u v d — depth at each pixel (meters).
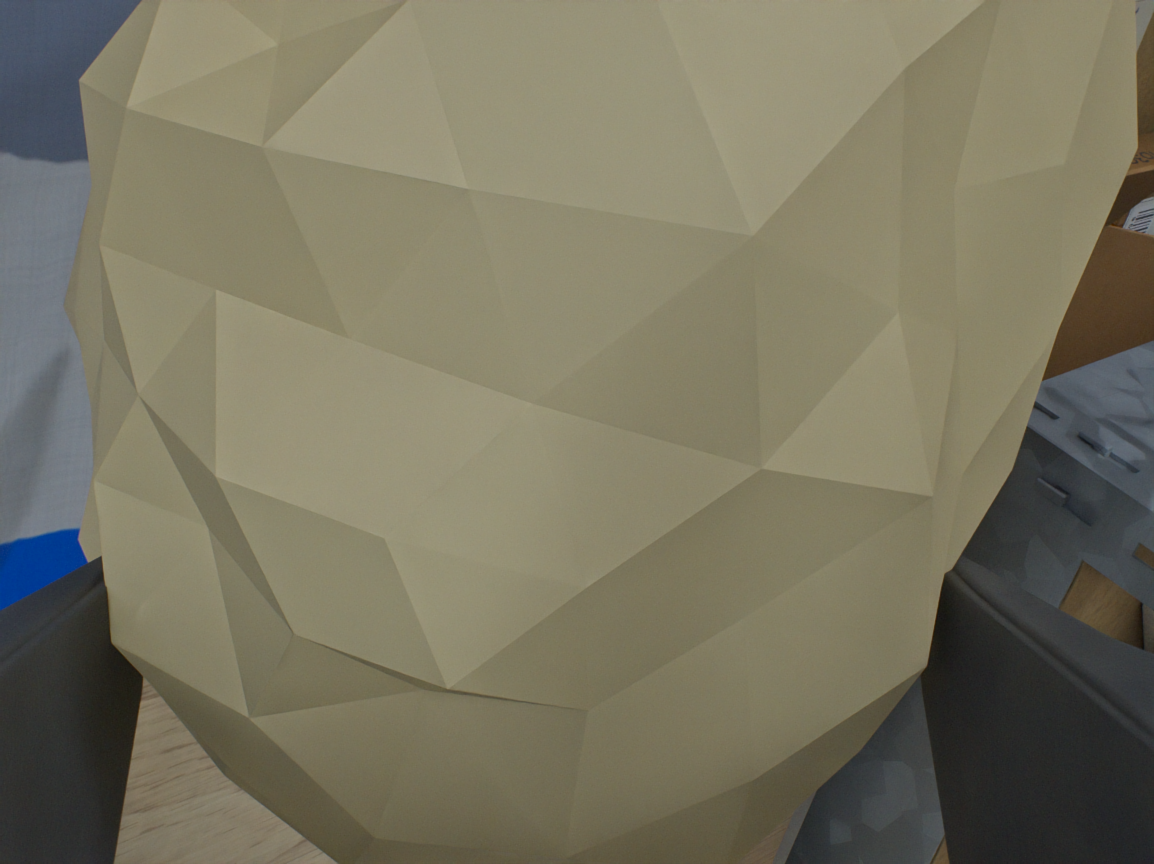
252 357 0.117
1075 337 1.257
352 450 0.114
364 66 0.107
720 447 0.111
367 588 0.116
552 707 0.126
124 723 0.141
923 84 0.108
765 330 0.106
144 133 0.115
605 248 0.105
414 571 0.114
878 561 0.122
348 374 0.115
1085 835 0.110
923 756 0.778
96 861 0.133
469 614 0.115
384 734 0.133
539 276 0.107
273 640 0.124
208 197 0.114
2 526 0.368
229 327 0.119
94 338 0.136
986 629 0.130
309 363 0.116
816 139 0.103
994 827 0.128
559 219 0.105
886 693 0.130
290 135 0.108
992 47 0.116
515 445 0.112
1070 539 0.693
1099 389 0.744
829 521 0.118
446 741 0.132
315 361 0.116
